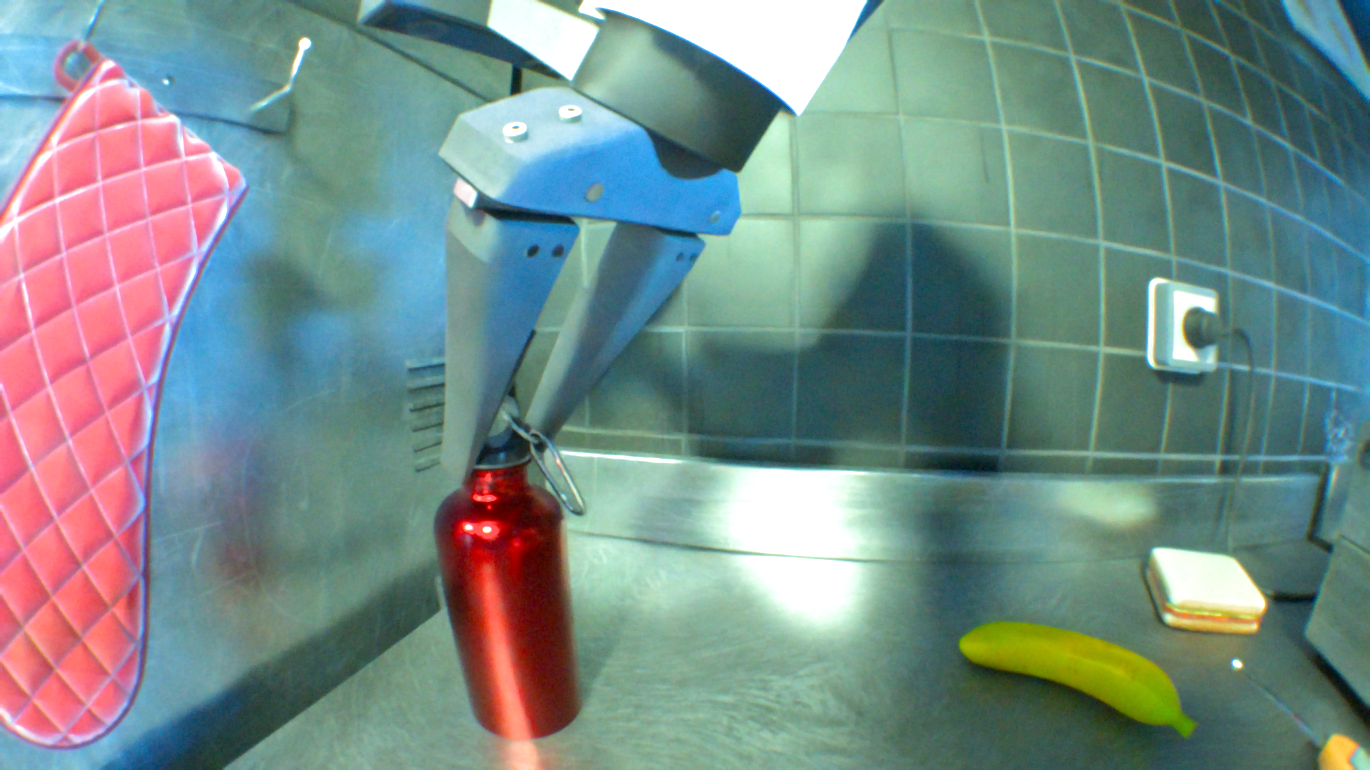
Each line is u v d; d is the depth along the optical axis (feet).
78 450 0.324
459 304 0.467
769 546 1.463
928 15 1.116
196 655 0.544
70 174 0.245
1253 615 0.562
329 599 0.891
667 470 1.513
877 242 1.312
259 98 0.600
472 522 0.655
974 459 1.326
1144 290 1.068
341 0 0.700
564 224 0.454
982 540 1.278
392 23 0.454
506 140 0.342
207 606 0.592
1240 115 0.736
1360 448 0.285
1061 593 1.045
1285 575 0.674
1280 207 0.741
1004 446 1.295
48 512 0.265
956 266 1.257
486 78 1.281
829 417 1.433
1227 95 0.741
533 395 1.690
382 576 1.060
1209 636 0.643
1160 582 0.857
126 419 0.406
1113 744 0.504
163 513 0.527
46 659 0.205
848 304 1.366
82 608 0.295
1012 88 1.090
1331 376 0.713
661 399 1.566
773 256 1.402
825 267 1.367
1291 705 0.277
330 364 0.911
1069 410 1.212
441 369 1.277
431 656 0.919
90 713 0.250
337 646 0.894
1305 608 0.485
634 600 1.214
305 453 0.853
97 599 0.325
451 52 1.104
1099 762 0.481
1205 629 0.664
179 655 0.508
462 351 0.509
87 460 0.339
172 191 0.427
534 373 1.676
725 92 0.385
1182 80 0.827
